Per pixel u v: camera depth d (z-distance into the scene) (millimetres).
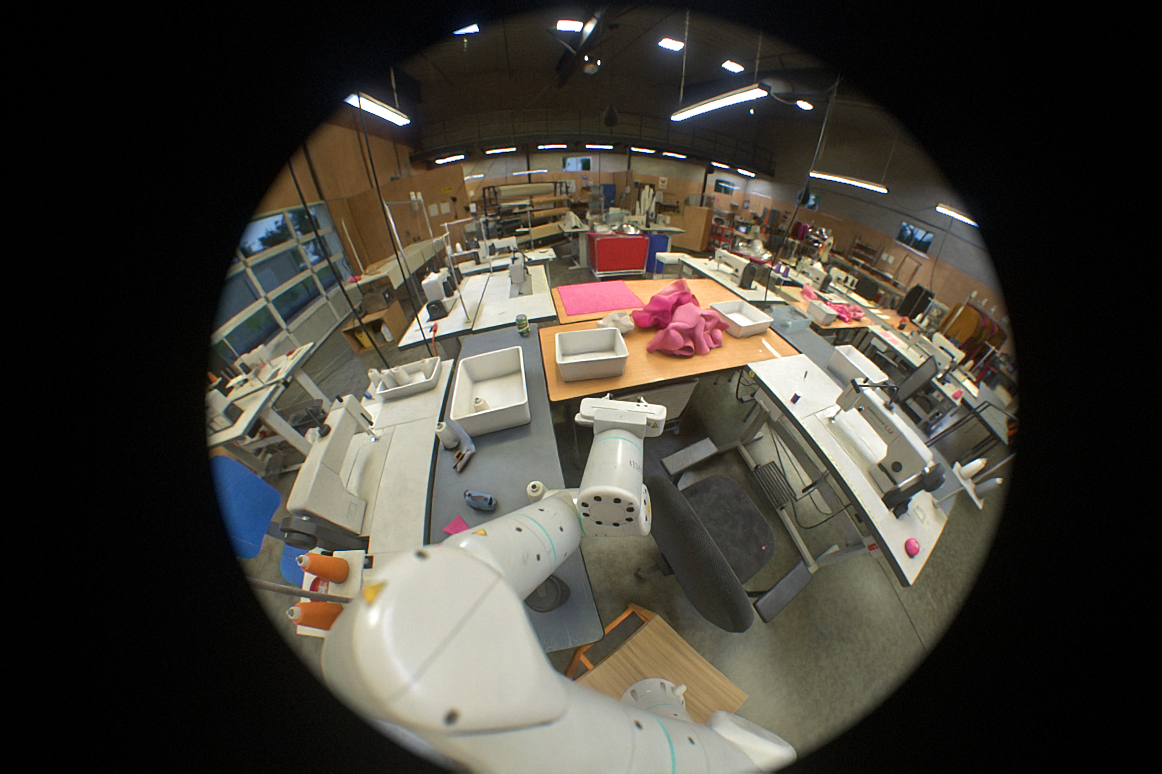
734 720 143
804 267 2442
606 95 6455
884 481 641
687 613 985
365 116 2497
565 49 3578
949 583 716
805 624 856
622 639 904
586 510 348
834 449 799
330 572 261
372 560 475
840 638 751
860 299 2513
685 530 419
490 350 1211
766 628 883
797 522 1273
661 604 1024
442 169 3502
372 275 2403
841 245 7451
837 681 589
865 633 725
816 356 1303
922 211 3764
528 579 215
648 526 407
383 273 2368
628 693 354
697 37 2486
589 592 525
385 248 4169
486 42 2566
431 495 677
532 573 223
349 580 294
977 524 919
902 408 2040
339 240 2968
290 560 548
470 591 100
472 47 2641
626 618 977
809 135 6102
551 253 2538
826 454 784
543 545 261
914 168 3245
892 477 608
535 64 4490
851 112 3304
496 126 6433
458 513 642
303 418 1561
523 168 8224
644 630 470
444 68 3351
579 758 58
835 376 1172
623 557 1198
